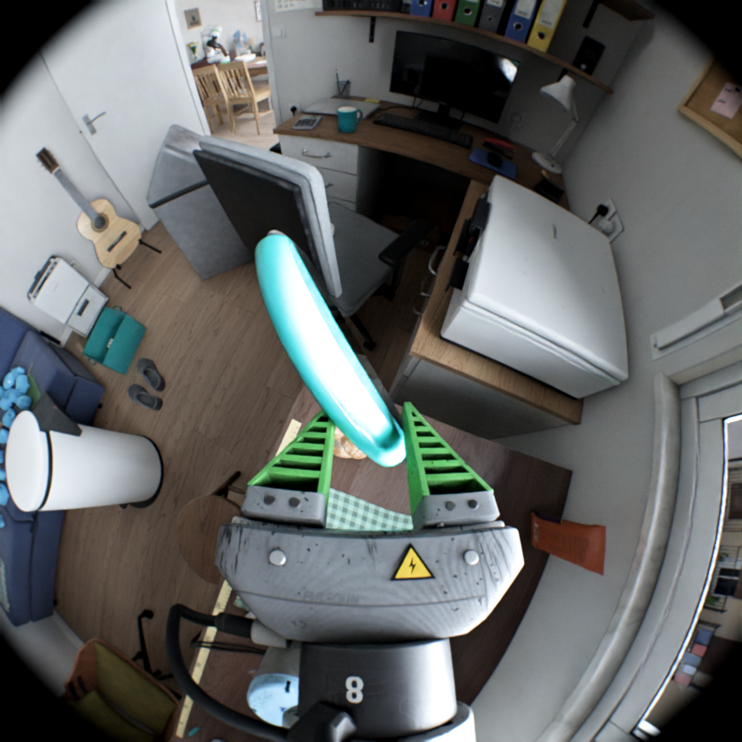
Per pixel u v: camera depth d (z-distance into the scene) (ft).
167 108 3.250
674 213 0.949
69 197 2.577
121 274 4.491
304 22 2.030
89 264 3.844
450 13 1.340
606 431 1.331
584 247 1.485
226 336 4.179
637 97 1.074
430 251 5.051
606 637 0.525
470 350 1.675
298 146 2.975
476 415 2.413
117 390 3.637
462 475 0.379
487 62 1.898
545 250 1.399
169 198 2.684
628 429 1.147
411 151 2.587
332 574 0.237
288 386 3.989
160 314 4.221
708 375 0.736
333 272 2.056
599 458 1.301
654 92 0.809
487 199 1.684
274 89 3.376
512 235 1.405
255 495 0.314
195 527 1.953
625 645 0.462
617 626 0.520
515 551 0.270
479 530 0.294
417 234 2.357
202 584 2.775
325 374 0.400
